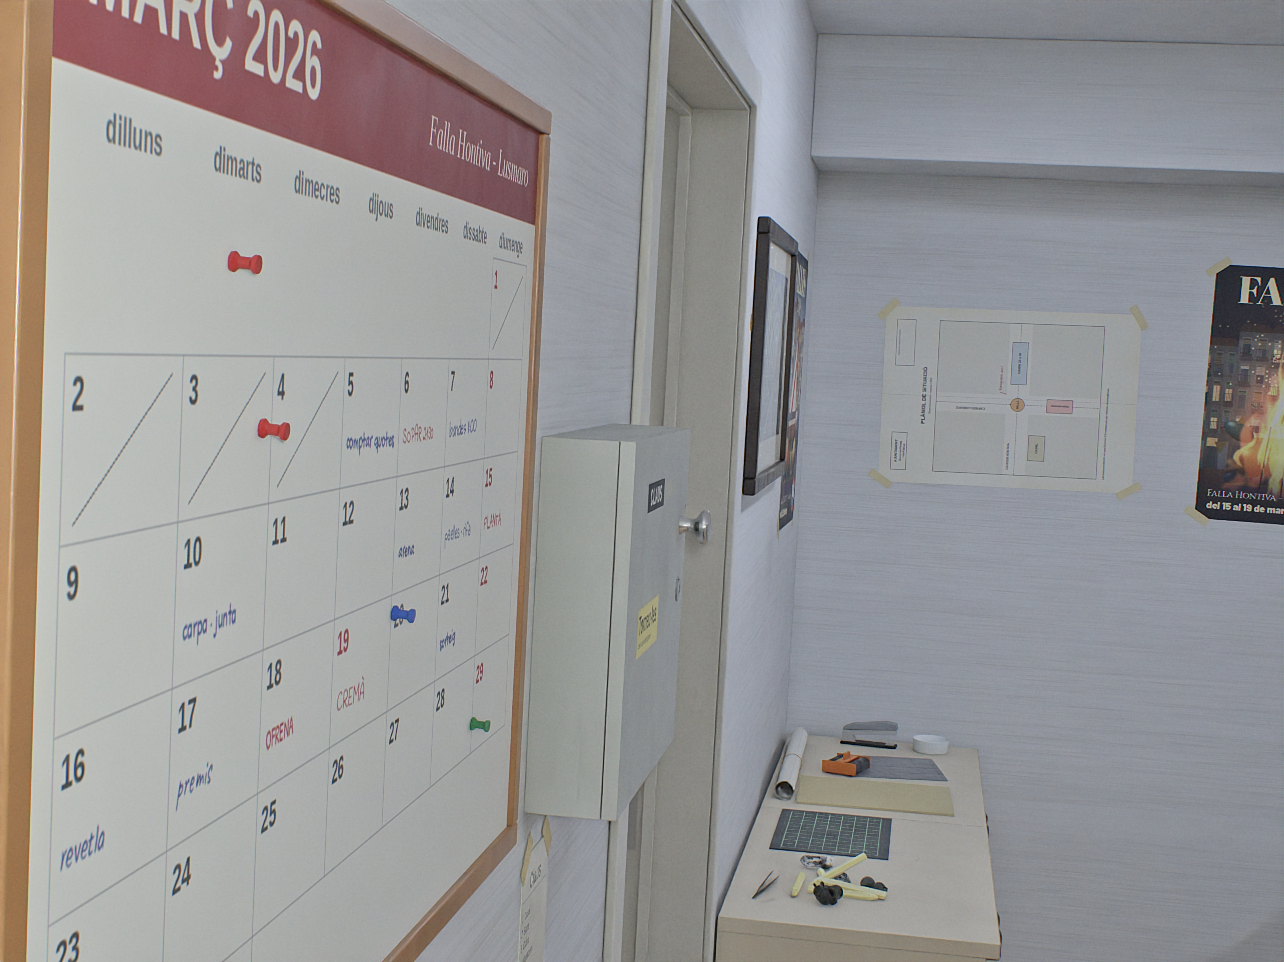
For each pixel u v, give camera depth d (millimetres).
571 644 1414
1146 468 4232
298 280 819
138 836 685
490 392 1189
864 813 3641
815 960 2906
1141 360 4219
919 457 4312
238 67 734
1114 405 4233
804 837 3423
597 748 1416
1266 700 4223
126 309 647
